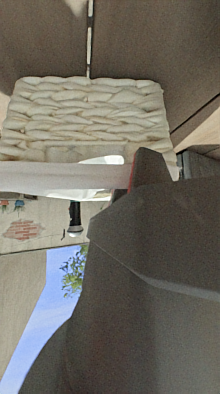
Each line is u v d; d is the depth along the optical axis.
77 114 0.095
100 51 0.079
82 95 0.094
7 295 2.888
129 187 0.058
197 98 0.116
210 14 0.064
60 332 0.051
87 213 2.247
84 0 0.059
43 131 0.084
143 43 0.076
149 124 0.095
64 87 0.092
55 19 0.065
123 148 0.093
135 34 0.072
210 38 0.074
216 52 0.081
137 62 0.086
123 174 0.075
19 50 0.078
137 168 0.059
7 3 0.060
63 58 0.082
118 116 0.094
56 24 0.067
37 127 0.085
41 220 1.964
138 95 0.095
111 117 0.096
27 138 0.087
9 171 0.073
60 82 0.094
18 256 3.395
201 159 0.222
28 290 3.994
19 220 1.857
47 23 0.066
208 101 0.124
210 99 0.118
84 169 0.074
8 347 2.909
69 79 0.092
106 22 0.067
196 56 0.083
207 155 0.259
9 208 1.742
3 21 0.065
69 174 0.074
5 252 1.755
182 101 0.120
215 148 0.229
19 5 0.060
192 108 0.129
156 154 0.071
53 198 2.064
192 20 0.066
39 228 1.942
